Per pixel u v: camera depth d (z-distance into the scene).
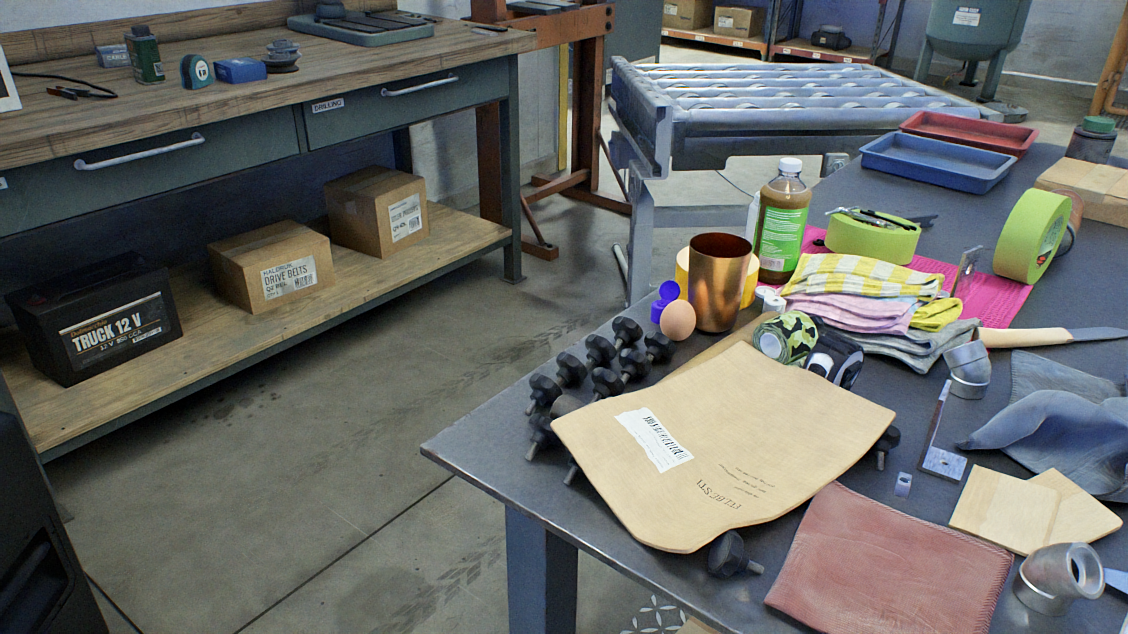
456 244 2.746
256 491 1.976
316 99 2.040
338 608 1.672
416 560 1.790
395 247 2.665
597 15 3.216
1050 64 5.687
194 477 2.017
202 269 2.545
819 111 2.181
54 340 1.899
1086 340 1.004
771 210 1.064
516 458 0.786
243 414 2.249
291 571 1.756
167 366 2.057
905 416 0.857
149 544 1.818
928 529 0.699
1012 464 0.791
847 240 1.156
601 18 3.243
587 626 1.643
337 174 3.014
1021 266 1.090
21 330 1.970
